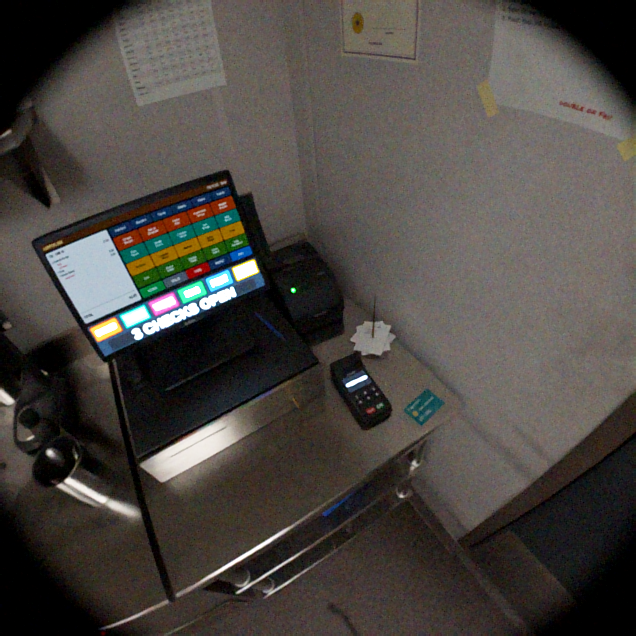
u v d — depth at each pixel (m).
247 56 0.733
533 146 0.402
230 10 0.649
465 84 0.440
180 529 0.602
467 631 1.068
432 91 0.492
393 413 0.749
